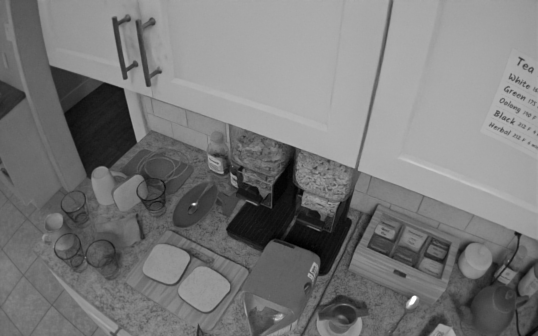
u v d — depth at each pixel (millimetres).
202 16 527
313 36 470
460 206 516
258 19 489
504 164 444
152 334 807
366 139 525
